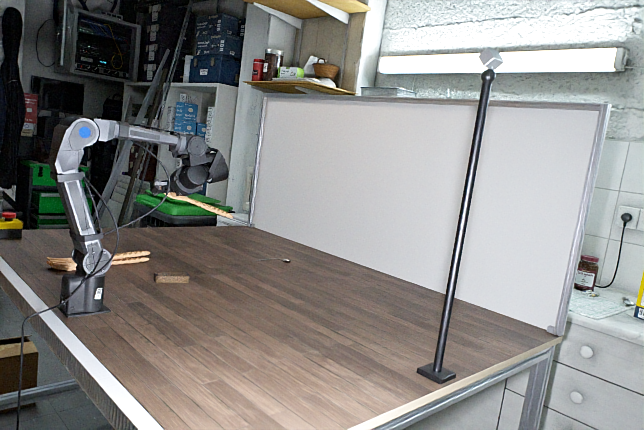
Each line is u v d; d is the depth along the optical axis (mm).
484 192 1613
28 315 1161
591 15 2127
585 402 1600
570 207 1425
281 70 2815
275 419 808
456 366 1117
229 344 1071
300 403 868
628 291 2014
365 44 2850
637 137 2003
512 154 1547
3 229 1658
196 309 1252
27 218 4132
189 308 1252
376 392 945
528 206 1511
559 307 1427
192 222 2952
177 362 958
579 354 1613
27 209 4124
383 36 2920
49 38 4540
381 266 1916
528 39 2316
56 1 4489
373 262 1944
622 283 2029
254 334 1144
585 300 1789
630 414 1511
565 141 1435
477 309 1586
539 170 1487
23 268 1387
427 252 1767
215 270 1626
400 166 1852
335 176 2092
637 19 2014
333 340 1171
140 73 4992
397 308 1483
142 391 838
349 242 2035
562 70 2166
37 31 4465
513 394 1768
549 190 1466
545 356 1402
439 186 1733
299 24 3171
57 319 1087
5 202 3974
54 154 1044
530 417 1454
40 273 1365
